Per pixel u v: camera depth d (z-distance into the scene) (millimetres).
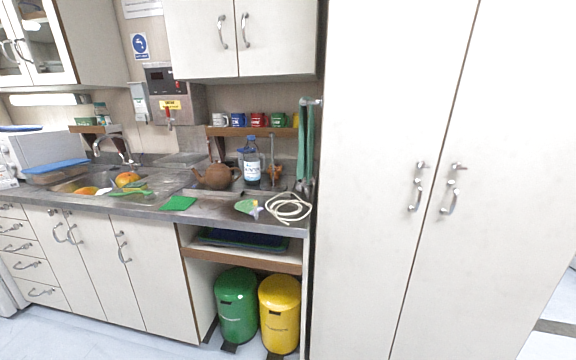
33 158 1269
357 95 621
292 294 1104
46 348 1221
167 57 1232
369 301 861
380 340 917
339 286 869
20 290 1396
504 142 580
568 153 557
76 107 1498
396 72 581
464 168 598
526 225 637
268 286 1151
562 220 611
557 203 600
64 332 1305
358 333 932
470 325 794
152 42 1222
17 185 1166
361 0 546
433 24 530
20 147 1213
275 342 1128
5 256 1290
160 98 1149
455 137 601
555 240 633
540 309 714
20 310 1450
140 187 1074
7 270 1339
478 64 537
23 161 1229
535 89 529
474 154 605
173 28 863
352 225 764
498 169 604
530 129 557
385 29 555
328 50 599
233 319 1146
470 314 778
